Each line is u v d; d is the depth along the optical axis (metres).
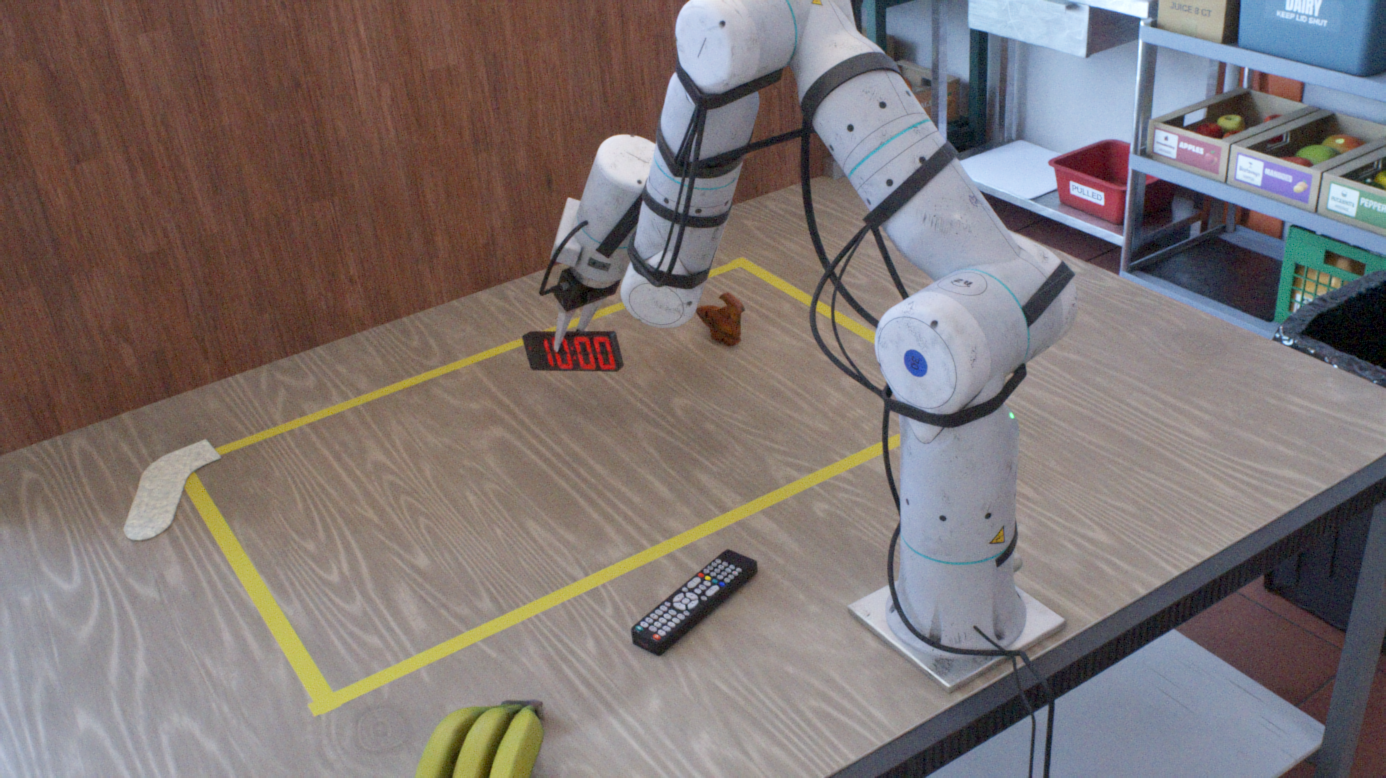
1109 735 2.243
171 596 1.751
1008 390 1.362
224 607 1.721
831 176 2.744
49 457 2.084
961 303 1.318
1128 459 1.818
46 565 1.836
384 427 2.069
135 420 2.159
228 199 2.134
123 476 2.016
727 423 1.989
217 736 1.519
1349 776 2.397
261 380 2.235
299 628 1.672
